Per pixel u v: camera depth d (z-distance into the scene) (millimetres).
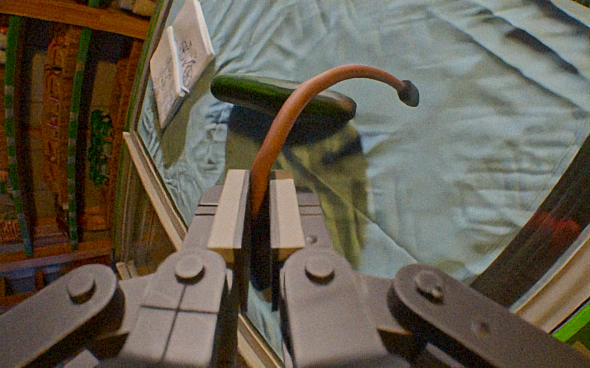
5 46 819
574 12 105
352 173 225
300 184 263
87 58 1470
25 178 1544
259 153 74
